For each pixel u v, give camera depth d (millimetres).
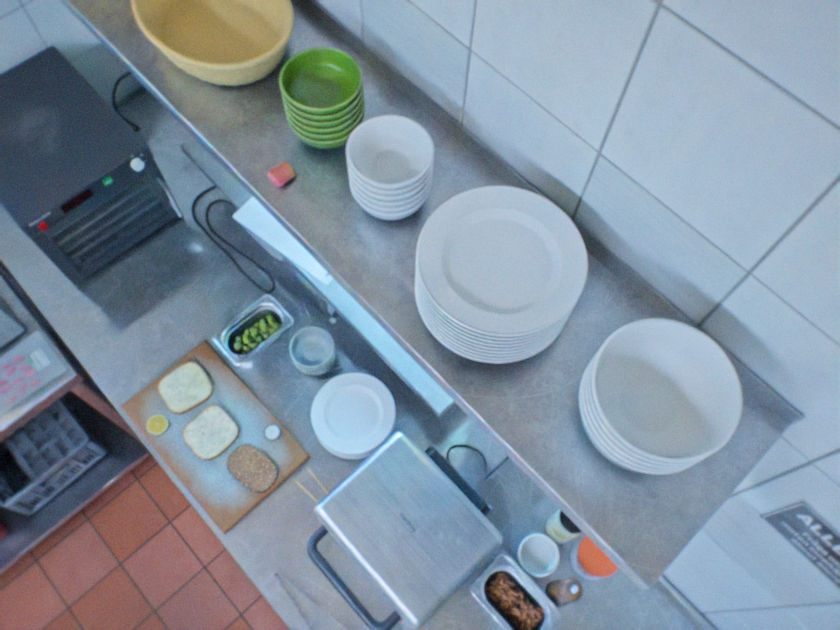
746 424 807
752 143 602
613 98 694
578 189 836
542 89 768
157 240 1847
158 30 1009
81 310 1758
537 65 749
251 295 1787
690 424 734
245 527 1550
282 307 1704
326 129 888
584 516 759
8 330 1673
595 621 1488
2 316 1627
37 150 1594
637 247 820
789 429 821
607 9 628
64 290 1779
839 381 707
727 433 681
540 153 848
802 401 771
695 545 1249
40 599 2298
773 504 956
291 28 957
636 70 648
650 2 589
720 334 806
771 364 771
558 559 1496
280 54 976
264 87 996
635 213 783
